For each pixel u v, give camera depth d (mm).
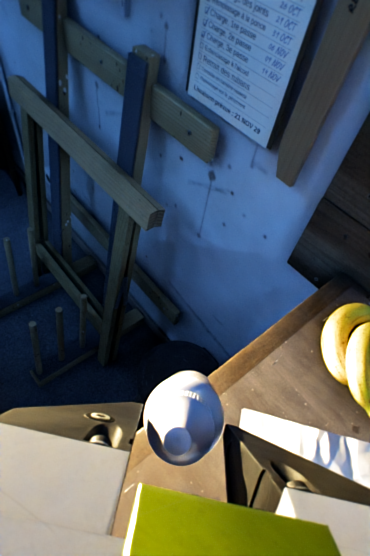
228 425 136
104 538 52
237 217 784
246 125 628
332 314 513
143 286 1278
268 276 799
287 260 731
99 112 1014
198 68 648
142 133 808
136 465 393
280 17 497
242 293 905
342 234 580
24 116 1071
